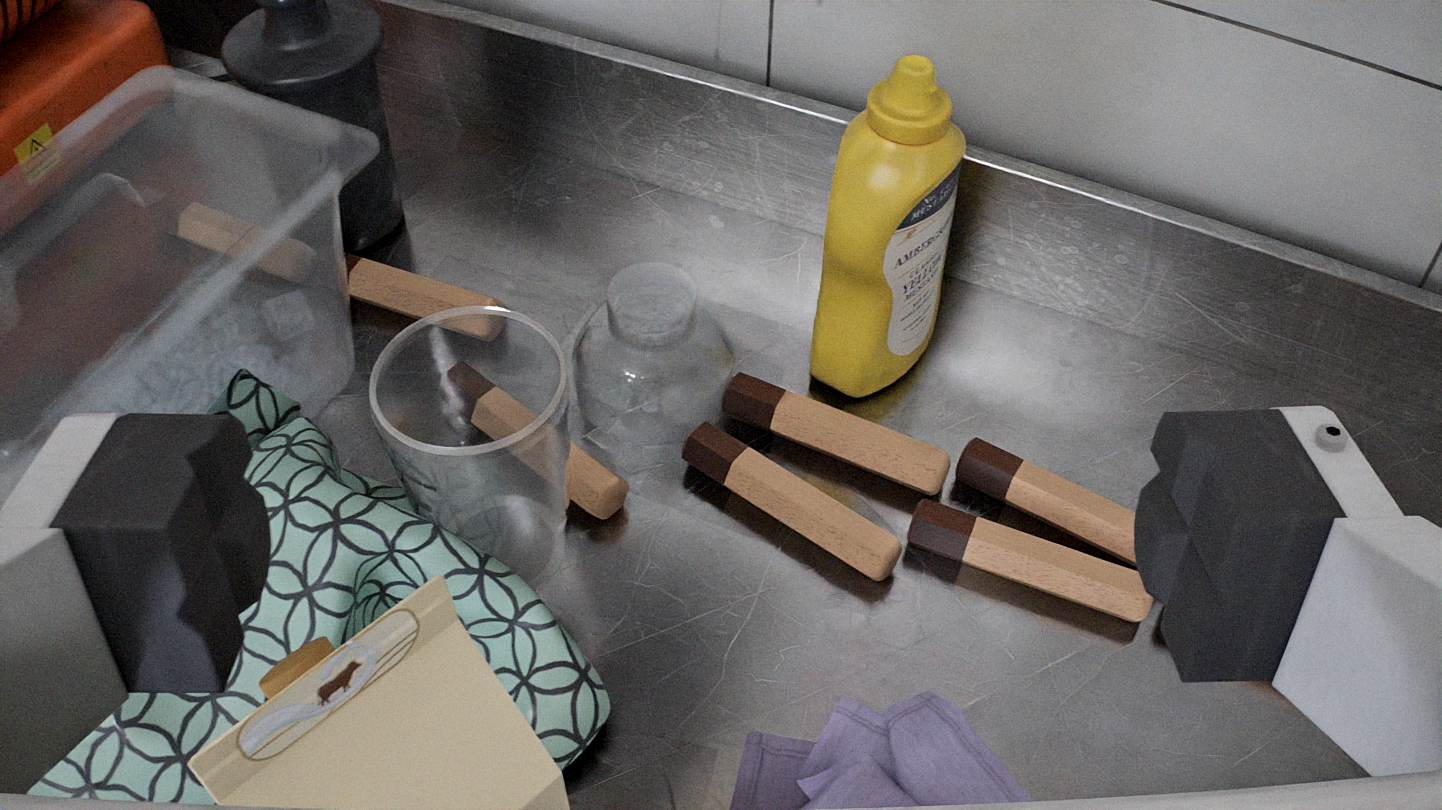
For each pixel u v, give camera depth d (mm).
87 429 96
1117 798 59
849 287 633
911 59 573
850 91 726
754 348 709
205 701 502
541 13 781
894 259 611
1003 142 707
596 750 544
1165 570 105
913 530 607
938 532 603
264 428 576
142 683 96
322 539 498
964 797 524
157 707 496
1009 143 706
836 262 620
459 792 303
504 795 309
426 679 300
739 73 751
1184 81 631
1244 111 627
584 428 666
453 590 520
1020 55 662
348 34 667
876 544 594
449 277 742
